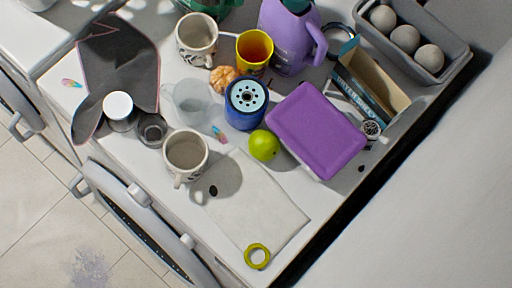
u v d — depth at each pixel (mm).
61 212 2374
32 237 2338
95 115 1450
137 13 1555
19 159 2422
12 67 1568
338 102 1524
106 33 1527
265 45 1460
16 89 1813
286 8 1323
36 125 1944
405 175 1040
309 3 1341
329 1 1606
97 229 2365
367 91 1423
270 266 1395
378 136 1437
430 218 428
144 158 1447
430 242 356
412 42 1514
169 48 1534
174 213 1420
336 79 1509
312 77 1539
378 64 1556
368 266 520
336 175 1469
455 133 807
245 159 1462
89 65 1503
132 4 1562
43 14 1536
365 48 1573
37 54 1504
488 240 247
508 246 217
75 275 2309
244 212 1427
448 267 271
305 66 1533
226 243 1403
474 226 289
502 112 537
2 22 1522
